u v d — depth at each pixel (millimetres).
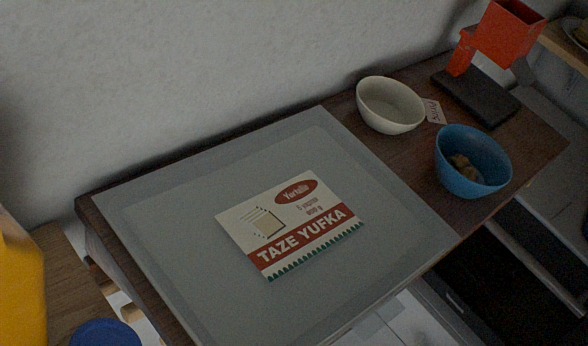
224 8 487
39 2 370
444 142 655
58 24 393
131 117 513
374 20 658
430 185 629
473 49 755
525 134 738
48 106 441
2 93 403
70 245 524
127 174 569
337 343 1531
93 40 424
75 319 471
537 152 713
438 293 1204
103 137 508
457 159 637
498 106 750
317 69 655
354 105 713
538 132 748
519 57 698
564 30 1060
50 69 417
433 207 605
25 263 328
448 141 658
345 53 669
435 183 633
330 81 694
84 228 588
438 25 783
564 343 951
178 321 464
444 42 840
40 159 477
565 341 948
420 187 624
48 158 482
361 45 680
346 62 686
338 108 703
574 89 1251
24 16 370
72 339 422
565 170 1070
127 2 418
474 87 774
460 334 1165
